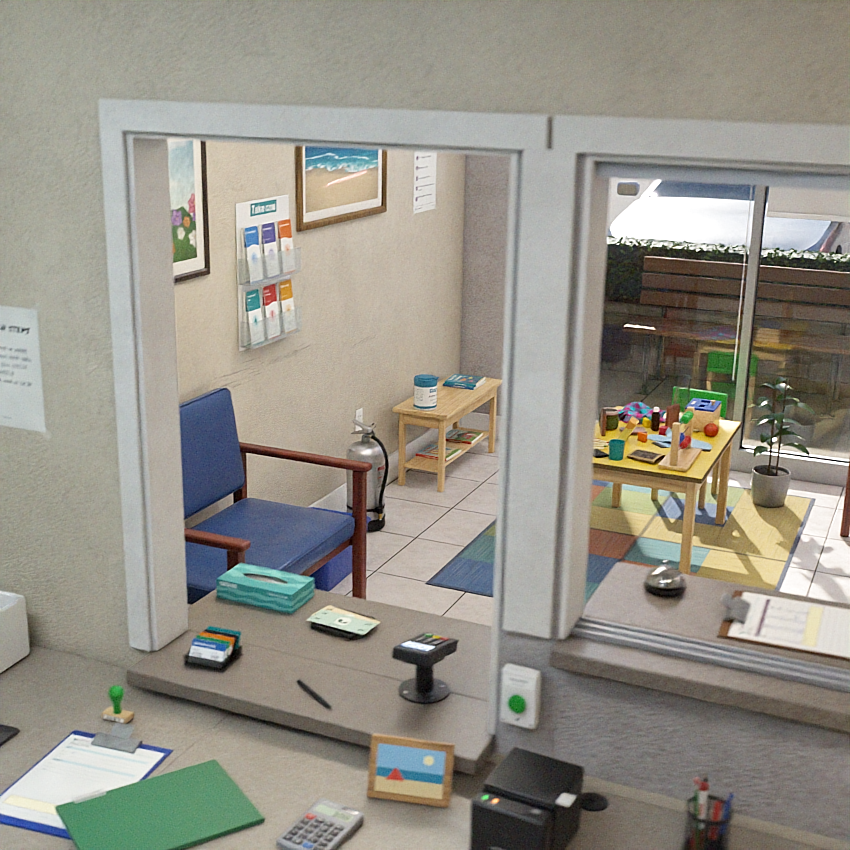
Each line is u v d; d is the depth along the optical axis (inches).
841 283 305.89
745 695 83.57
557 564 89.11
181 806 88.54
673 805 90.35
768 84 74.59
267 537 168.64
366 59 84.99
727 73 75.40
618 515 230.28
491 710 94.74
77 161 97.42
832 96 73.28
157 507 104.59
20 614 109.24
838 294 306.29
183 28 90.32
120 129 94.28
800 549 216.13
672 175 79.56
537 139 80.88
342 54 85.63
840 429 288.79
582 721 91.68
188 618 114.12
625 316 335.70
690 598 98.04
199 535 148.29
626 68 77.84
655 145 77.81
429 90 83.67
